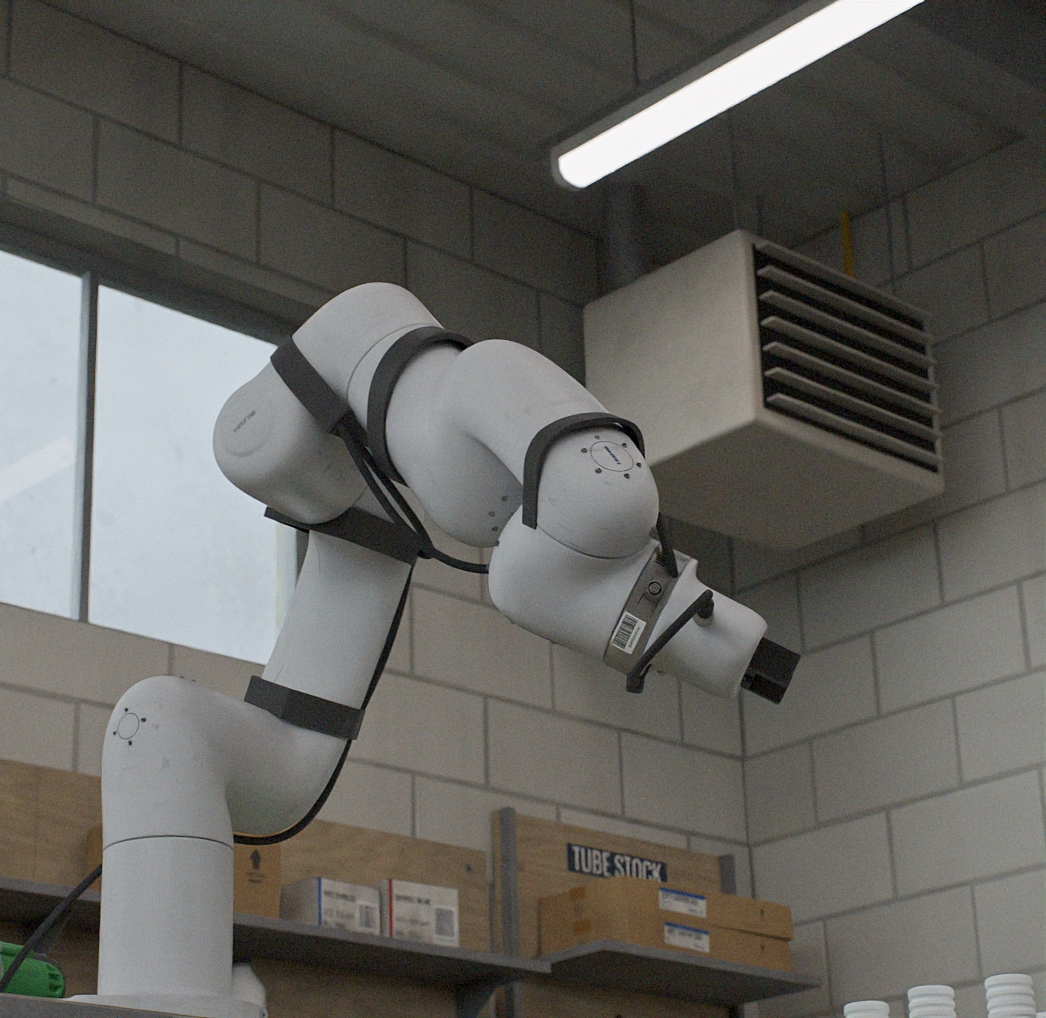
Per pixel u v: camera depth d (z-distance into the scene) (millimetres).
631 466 1440
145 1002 1483
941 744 5436
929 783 5436
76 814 4516
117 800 1563
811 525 5464
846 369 5192
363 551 1682
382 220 5539
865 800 5554
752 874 5751
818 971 5543
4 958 1987
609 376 5276
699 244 6097
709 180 5840
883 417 5206
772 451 5079
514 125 5546
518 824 5247
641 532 1438
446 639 5302
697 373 5081
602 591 1447
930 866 5384
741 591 5980
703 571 5947
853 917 5505
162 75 5214
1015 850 5234
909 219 5856
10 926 4359
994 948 5218
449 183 5728
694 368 5091
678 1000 5423
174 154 5173
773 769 5775
